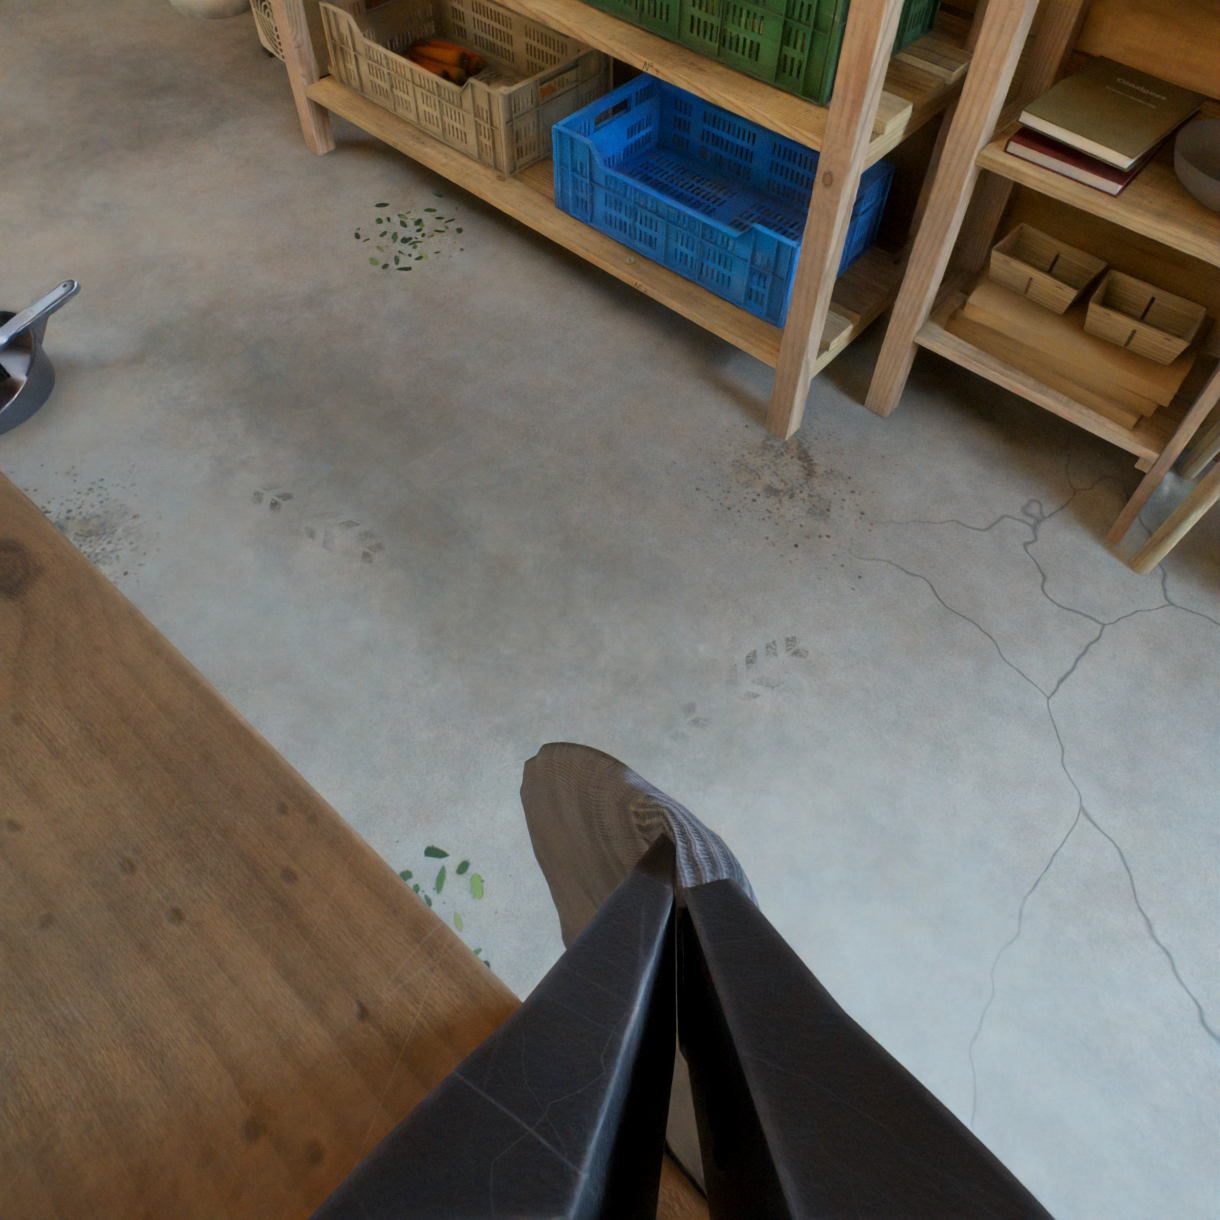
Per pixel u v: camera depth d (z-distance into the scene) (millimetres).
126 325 1738
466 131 1831
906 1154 64
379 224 1976
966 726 1301
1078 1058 1053
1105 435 1416
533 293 1857
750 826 1196
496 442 1596
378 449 1574
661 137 1901
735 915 95
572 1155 64
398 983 271
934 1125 67
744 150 1787
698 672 1332
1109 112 1258
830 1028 77
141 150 2104
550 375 1709
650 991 86
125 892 283
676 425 1643
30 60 2323
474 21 2080
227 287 1821
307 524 1467
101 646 335
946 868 1176
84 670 328
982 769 1262
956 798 1234
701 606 1403
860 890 1153
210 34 2460
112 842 292
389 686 1297
